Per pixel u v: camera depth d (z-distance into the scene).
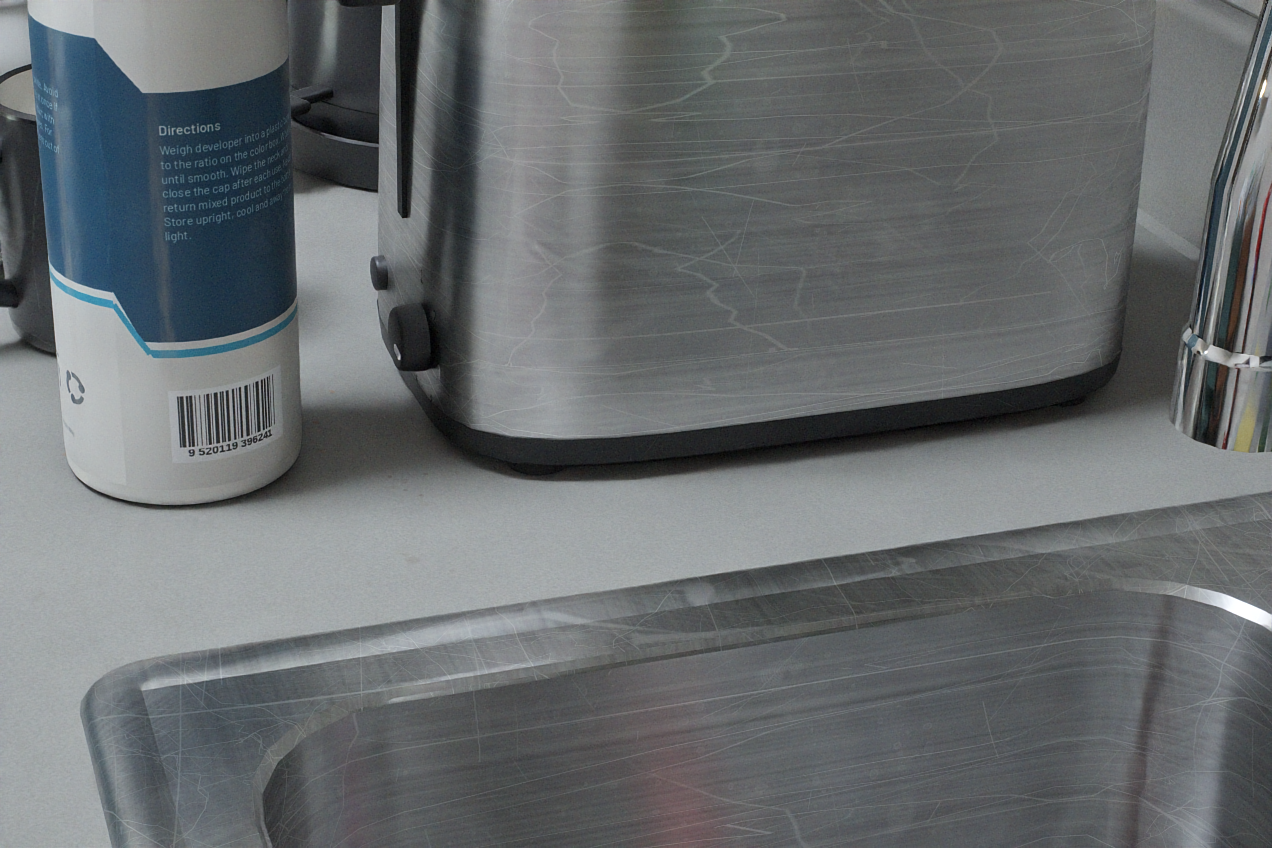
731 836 0.727
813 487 0.795
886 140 0.771
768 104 0.751
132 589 0.718
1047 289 0.821
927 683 0.731
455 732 0.678
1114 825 0.771
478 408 0.785
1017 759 0.755
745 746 0.716
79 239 0.729
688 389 0.786
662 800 0.713
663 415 0.788
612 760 0.701
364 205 1.022
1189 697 0.748
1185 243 1.009
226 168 0.720
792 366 0.796
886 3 0.752
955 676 0.733
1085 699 0.754
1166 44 1.013
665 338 0.775
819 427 0.811
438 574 0.733
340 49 1.030
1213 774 0.749
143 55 0.695
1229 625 0.733
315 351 0.882
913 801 0.746
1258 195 0.407
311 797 0.659
